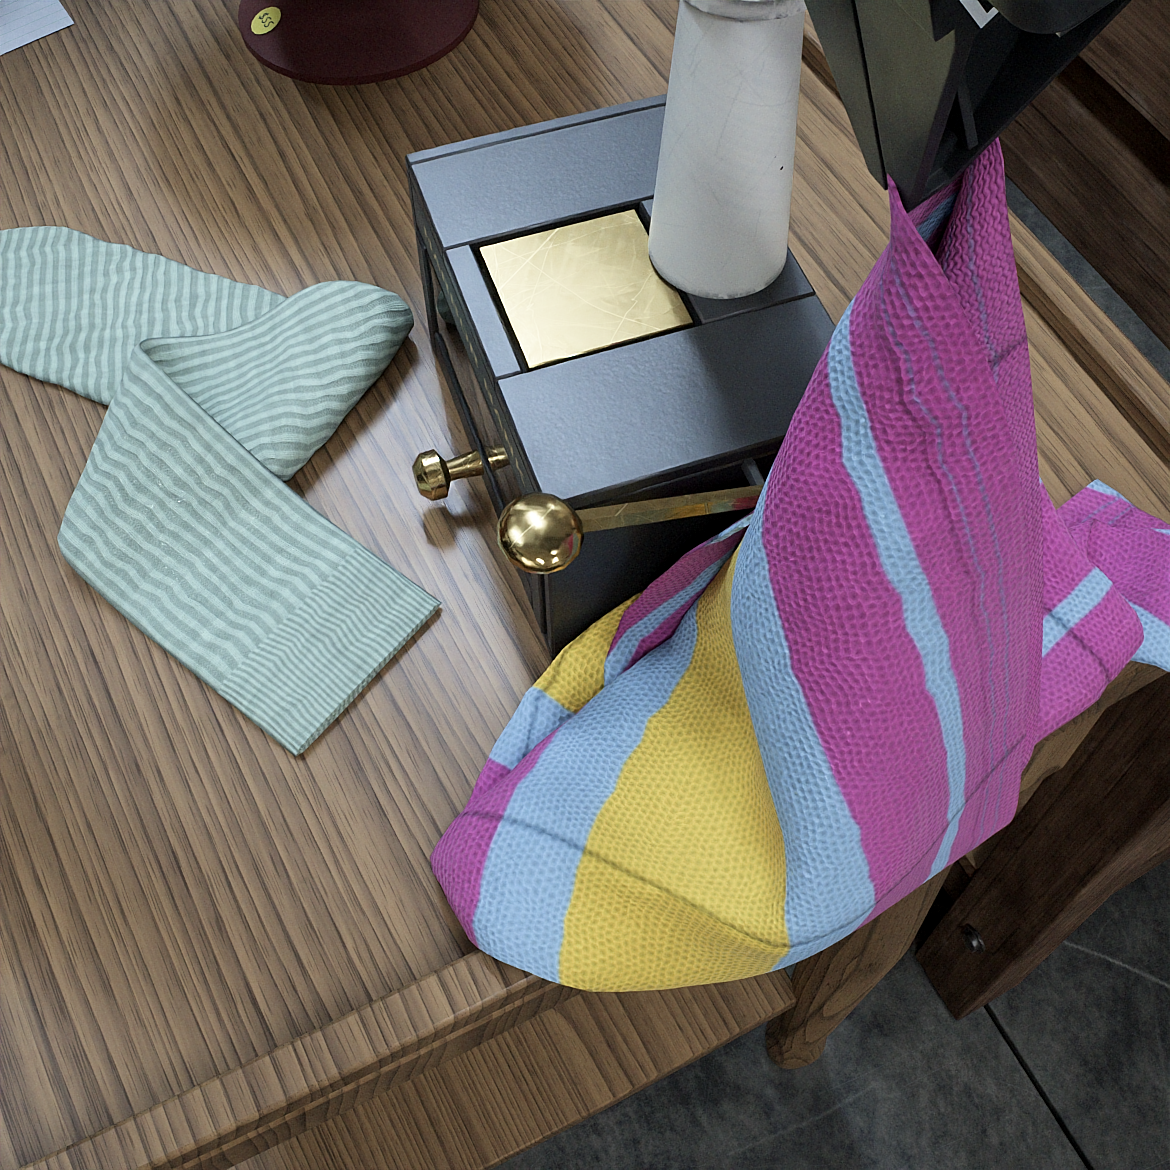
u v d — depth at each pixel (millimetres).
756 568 300
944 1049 1074
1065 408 446
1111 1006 1092
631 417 341
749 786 341
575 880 333
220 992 344
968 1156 1030
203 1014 341
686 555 345
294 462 419
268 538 409
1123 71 485
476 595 406
